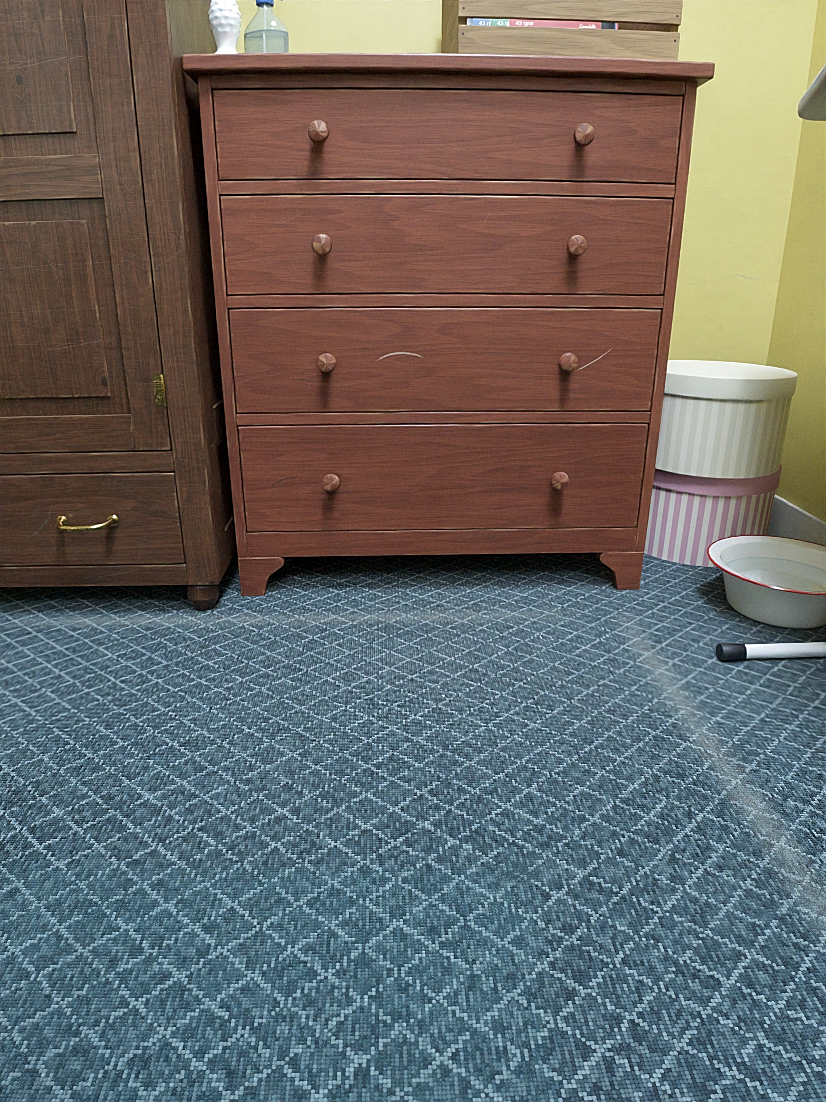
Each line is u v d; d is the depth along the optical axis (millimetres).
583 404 1244
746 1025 562
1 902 679
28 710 993
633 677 1079
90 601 1334
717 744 920
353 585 1404
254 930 656
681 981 602
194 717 981
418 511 1306
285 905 683
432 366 1211
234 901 687
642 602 1328
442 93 1060
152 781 854
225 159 1082
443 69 1032
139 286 1072
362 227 1127
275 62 1019
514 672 1095
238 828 781
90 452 1166
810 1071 524
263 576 1343
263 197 1105
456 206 1120
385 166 1095
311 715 987
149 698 1025
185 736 940
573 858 740
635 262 1160
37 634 1208
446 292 1168
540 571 1470
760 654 1113
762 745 917
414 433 1253
